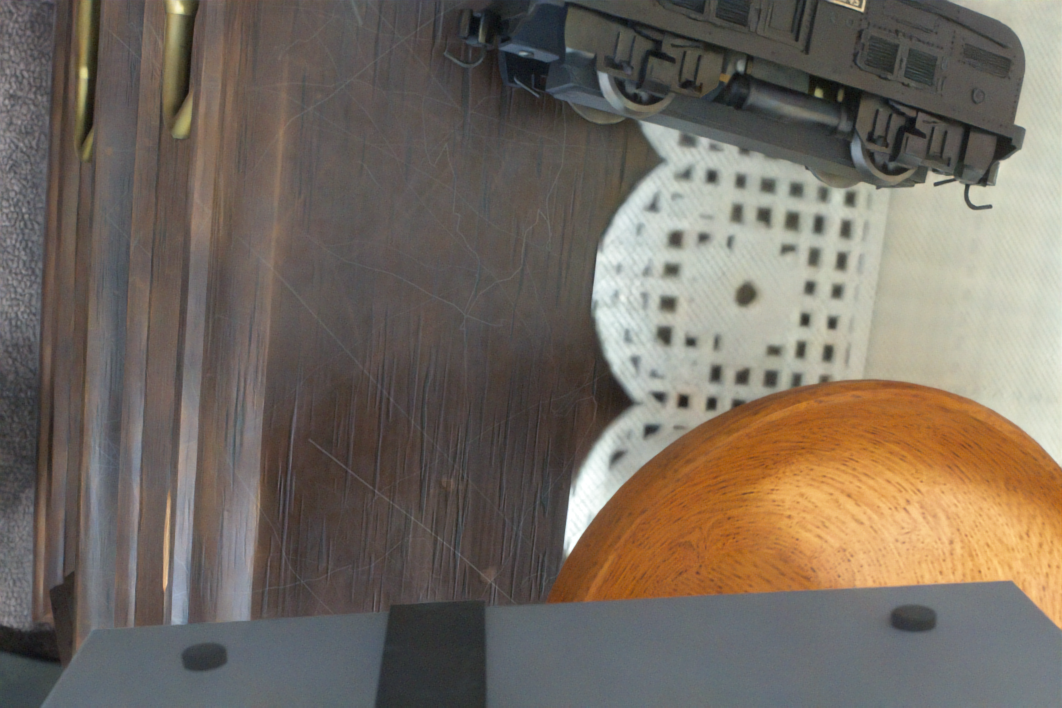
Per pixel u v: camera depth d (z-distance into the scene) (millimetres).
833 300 298
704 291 288
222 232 264
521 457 287
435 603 212
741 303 293
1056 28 296
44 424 956
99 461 515
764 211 289
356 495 278
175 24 399
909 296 303
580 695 181
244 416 270
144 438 493
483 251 273
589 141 273
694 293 287
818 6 241
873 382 246
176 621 286
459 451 283
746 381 298
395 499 281
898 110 252
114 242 495
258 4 252
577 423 289
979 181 277
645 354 288
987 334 312
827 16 243
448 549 288
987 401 317
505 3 241
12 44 918
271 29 252
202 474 276
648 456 294
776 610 205
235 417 271
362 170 261
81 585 529
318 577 281
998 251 307
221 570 279
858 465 284
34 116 935
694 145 280
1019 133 259
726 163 282
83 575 528
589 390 288
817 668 186
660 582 293
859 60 246
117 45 478
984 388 316
